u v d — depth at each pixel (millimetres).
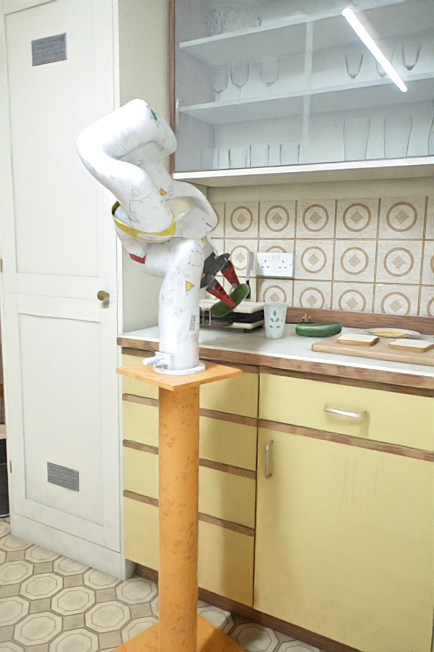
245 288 1523
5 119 1902
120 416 1810
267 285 2079
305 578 1510
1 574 1928
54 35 1747
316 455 1445
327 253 1944
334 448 1417
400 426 1323
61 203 1831
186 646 1348
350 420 1385
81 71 1716
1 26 1854
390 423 1335
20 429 2076
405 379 1280
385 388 1328
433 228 1757
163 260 1210
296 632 1627
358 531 1413
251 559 1593
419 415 1297
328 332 1680
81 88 1724
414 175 1715
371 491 1381
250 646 1600
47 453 2027
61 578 1909
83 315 1836
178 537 1296
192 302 1224
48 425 2005
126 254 1741
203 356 1560
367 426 1365
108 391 1822
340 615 1470
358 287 1903
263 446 1524
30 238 1927
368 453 1373
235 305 1549
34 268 1937
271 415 1498
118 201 1125
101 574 1934
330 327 1675
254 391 1516
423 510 1321
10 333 2034
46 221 1877
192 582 1334
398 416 1323
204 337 1681
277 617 1573
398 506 1351
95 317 1809
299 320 2014
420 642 1368
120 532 1882
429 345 1421
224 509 1619
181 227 1364
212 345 1551
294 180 1885
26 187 1905
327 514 1451
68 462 1976
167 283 1209
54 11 1740
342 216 1900
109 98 1664
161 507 1305
